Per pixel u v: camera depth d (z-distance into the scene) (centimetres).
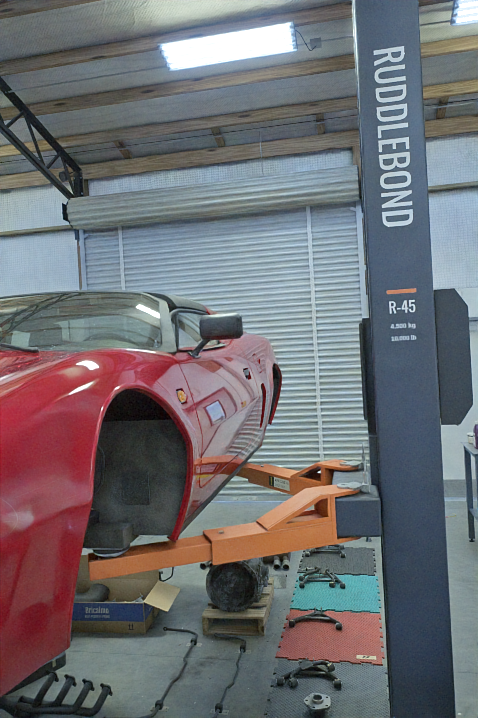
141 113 630.3
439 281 645.3
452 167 642.9
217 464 216.0
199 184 655.3
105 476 185.0
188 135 671.9
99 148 694.1
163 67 541.7
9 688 98.1
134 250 701.5
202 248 682.8
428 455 208.0
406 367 209.1
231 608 362.3
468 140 639.3
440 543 207.6
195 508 195.7
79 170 717.8
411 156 207.7
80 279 720.8
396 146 208.7
